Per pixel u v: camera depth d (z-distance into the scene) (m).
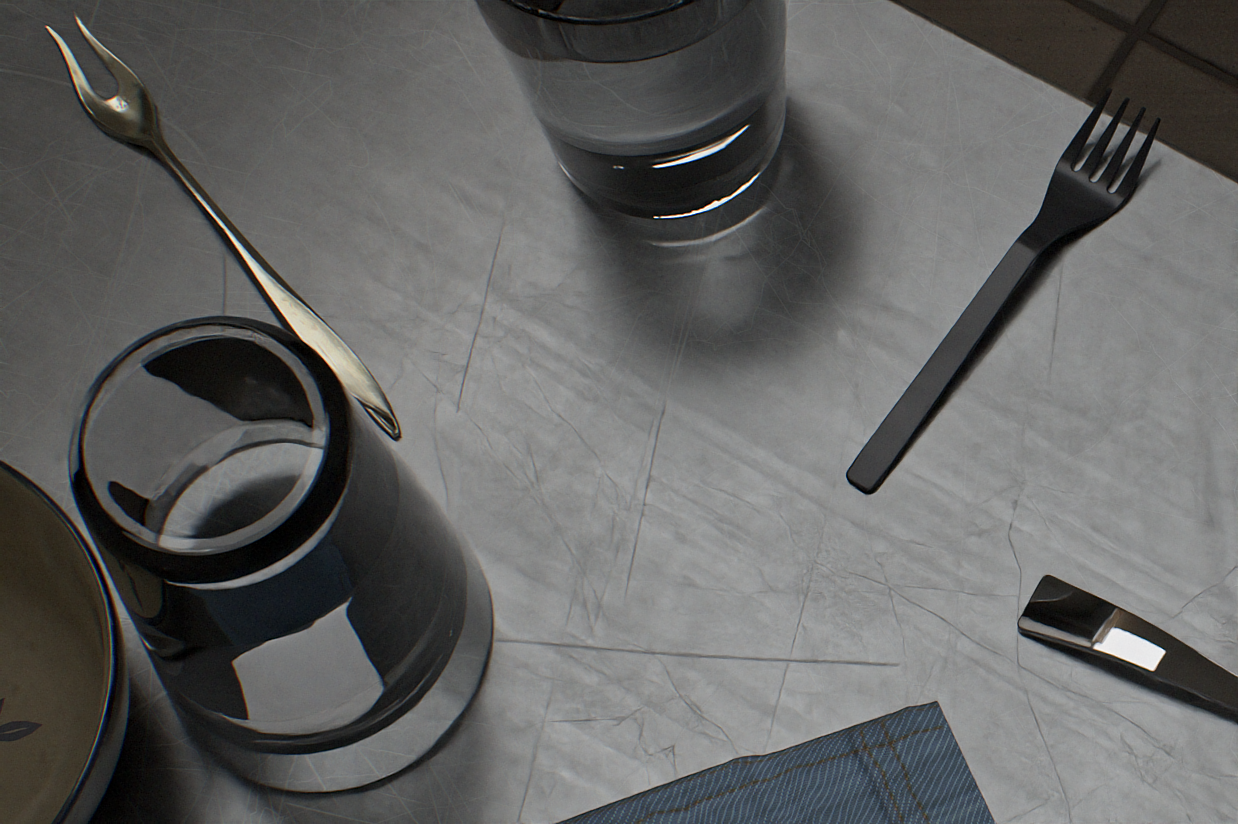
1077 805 0.821
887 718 0.826
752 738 0.827
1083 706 0.831
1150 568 0.844
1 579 0.824
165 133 0.886
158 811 0.819
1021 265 0.862
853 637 0.837
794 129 0.888
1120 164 0.880
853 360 0.864
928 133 0.888
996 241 0.876
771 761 0.822
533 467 0.852
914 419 0.853
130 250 0.873
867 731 0.824
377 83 0.892
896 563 0.844
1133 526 0.848
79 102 0.884
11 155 0.883
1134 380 0.862
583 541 0.845
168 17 0.899
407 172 0.882
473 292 0.870
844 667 0.834
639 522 0.847
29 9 0.899
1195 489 0.852
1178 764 0.825
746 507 0.849
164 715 0.828
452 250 0.874
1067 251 0.876
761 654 0.835
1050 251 0.876
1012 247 0.863
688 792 0.818
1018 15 1.924
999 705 0.831
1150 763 0.825
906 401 0.855
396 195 0.880
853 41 0.897
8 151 0.884
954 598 0.841
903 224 0.878
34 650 0.825
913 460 0.854
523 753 0.825
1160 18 1.924
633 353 0.864
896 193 0.881
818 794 0.818
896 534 0.847
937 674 0.833
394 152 0.884
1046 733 0.828
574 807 0.820
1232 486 0.852
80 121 0.887
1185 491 0.852
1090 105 0.891
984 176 0.883
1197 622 0.839
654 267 0.873
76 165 0.882
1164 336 0.867
